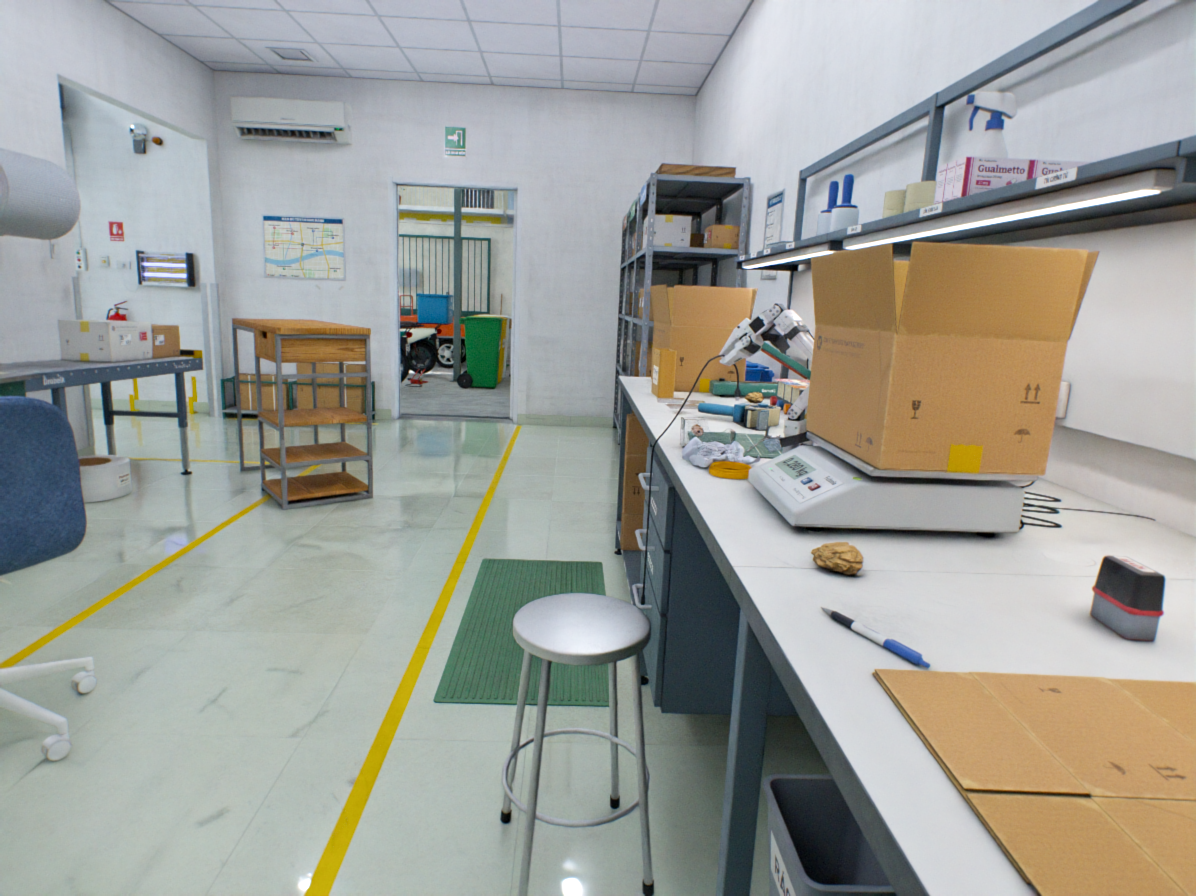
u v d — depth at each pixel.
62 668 2.030
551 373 6.774
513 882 1.477
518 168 6.404
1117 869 0.436
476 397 8.540
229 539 3.405
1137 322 1.236
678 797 1.752
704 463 1.485
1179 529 1.195
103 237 6.422
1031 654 0.725
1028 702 0.622
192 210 6.398
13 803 1.639
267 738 1.914
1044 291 0.982
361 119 6.288
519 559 3.289
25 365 3.586
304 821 1.621
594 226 6.521
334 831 1.594
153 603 2.691
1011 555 1.026
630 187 6.463
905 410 1.016
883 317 1.027
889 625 0.779
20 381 3.044
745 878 1.009
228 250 6.474
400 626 2.590
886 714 0.605
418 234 12.666
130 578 2.909
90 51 4.623
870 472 1.055
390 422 6.654
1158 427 1.184
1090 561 1.015
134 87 5.092
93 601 2.687
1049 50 1.506
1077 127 1.473
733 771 0.978
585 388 6.812
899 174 2.281
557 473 4.970
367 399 4.061
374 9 4.694
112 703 2.043
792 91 3.466
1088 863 0.440
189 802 1.666
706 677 1.736
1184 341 1.139
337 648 2.411
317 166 6.354
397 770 1.808
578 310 6.666
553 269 6.586
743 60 4.540
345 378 6.480
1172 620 0.823
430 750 1.893
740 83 4.603
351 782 1.757
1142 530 1.178
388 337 6.666
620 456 3.323
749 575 0.907
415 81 6.239
